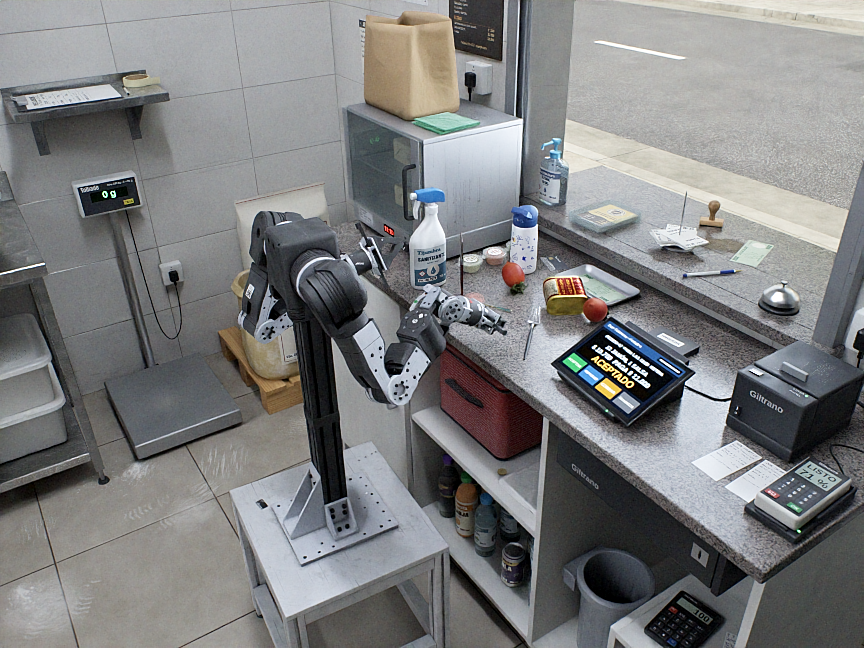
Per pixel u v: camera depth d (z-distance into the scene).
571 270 1.991
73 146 2.683
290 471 1.984
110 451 2.798
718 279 1.792
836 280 1.468
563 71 2.164
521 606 2.025
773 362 1.394
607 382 1.500
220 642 2.082
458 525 2.224
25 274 2.158
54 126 2.622
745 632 1.243
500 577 2.111
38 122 2.526
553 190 2.180
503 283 1.967
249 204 2.998
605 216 2.091
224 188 3.062
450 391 2.062
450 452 2.003
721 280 1.787
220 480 2.650
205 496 2.582
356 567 1.701
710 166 5.420
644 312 1.822
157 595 2.225
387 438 2.295
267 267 1.505
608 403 1.465
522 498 1.827
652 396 1.434
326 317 1.322
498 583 2.093
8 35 2.435
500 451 1.942
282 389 2.939
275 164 3.140
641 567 1.804
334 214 3.403
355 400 2.435
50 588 2.254
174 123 2.843
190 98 2.836
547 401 1.519
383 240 1.808
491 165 2.020
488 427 1.942
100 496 2.592
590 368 1.543
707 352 1.664
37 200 2.694
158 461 2.744
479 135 1.954
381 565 1.705
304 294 1.328
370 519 1.815
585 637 1.831
